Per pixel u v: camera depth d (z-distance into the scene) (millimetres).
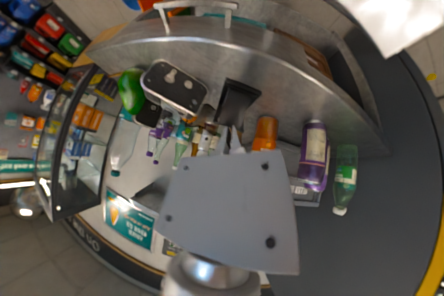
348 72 255
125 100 149
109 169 613
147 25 116
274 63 95
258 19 327
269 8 254
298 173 168
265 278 489
